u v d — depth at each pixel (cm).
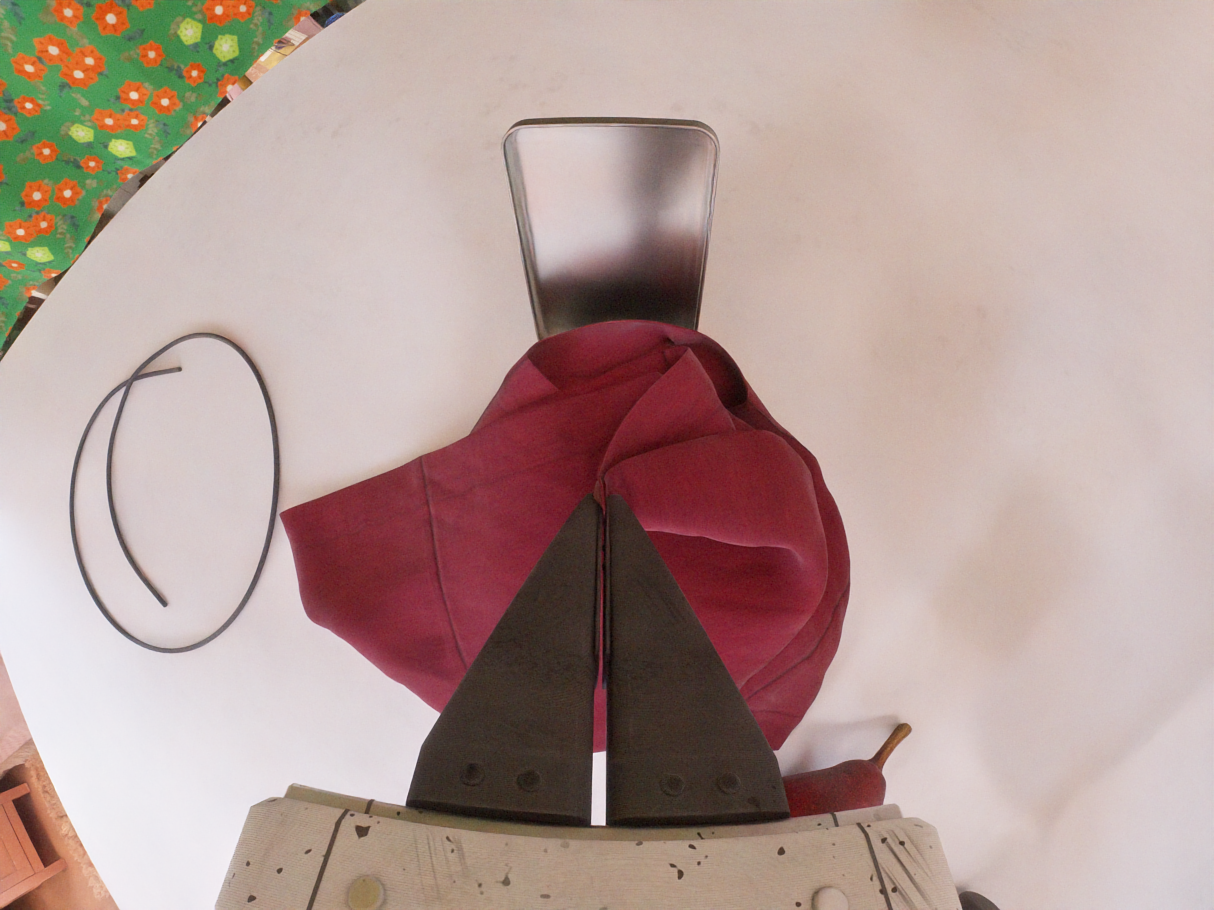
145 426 26.5
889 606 21.4
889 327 22.5
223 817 23.6
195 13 22.7
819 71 24.2
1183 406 20.2
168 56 23.4
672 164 14.9
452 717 8.8
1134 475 20.3
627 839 7.2
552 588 12.6
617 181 15.7
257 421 25.5
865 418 22.3
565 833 7.3
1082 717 19.4
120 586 25.8
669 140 14.2
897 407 22.2
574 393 20.3
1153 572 19.6
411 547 22.7
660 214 16.7
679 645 11.0
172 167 28.8
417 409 24.4
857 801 16.6
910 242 22.8
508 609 11.9
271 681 24.0
